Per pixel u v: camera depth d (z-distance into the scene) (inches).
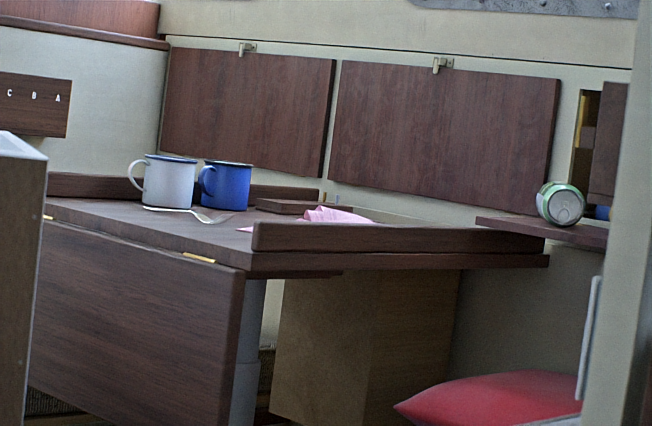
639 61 40.71
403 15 87.46
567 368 77.31
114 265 63.80
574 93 77.89
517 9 80.50
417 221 86.08
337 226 62.68
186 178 76.53
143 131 104.39
